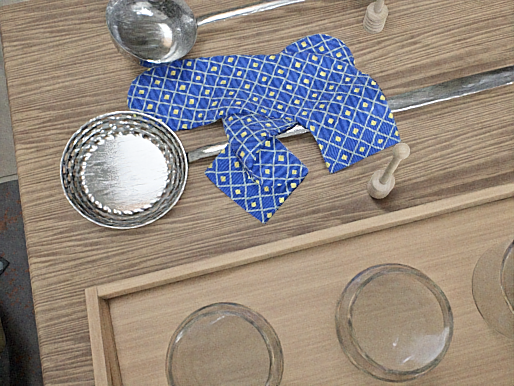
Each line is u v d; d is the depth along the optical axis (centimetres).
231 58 56.2
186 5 55.5
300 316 49.4
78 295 50.9
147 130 54.1
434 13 57.5
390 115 52.6
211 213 52.6
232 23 57.6
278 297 49.8
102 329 46.4
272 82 55.0
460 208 50.8
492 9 57.5
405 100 53.1
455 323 49.0
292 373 48.2
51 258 51.7
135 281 47.8
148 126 54.1
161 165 53.7
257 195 52.6
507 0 57.8
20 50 57.1
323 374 48.1
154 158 53.9
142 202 52.5
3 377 74.7
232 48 56.8
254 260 49.9
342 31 57.2
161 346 48.9
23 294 86.6
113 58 56.8
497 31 56.9
